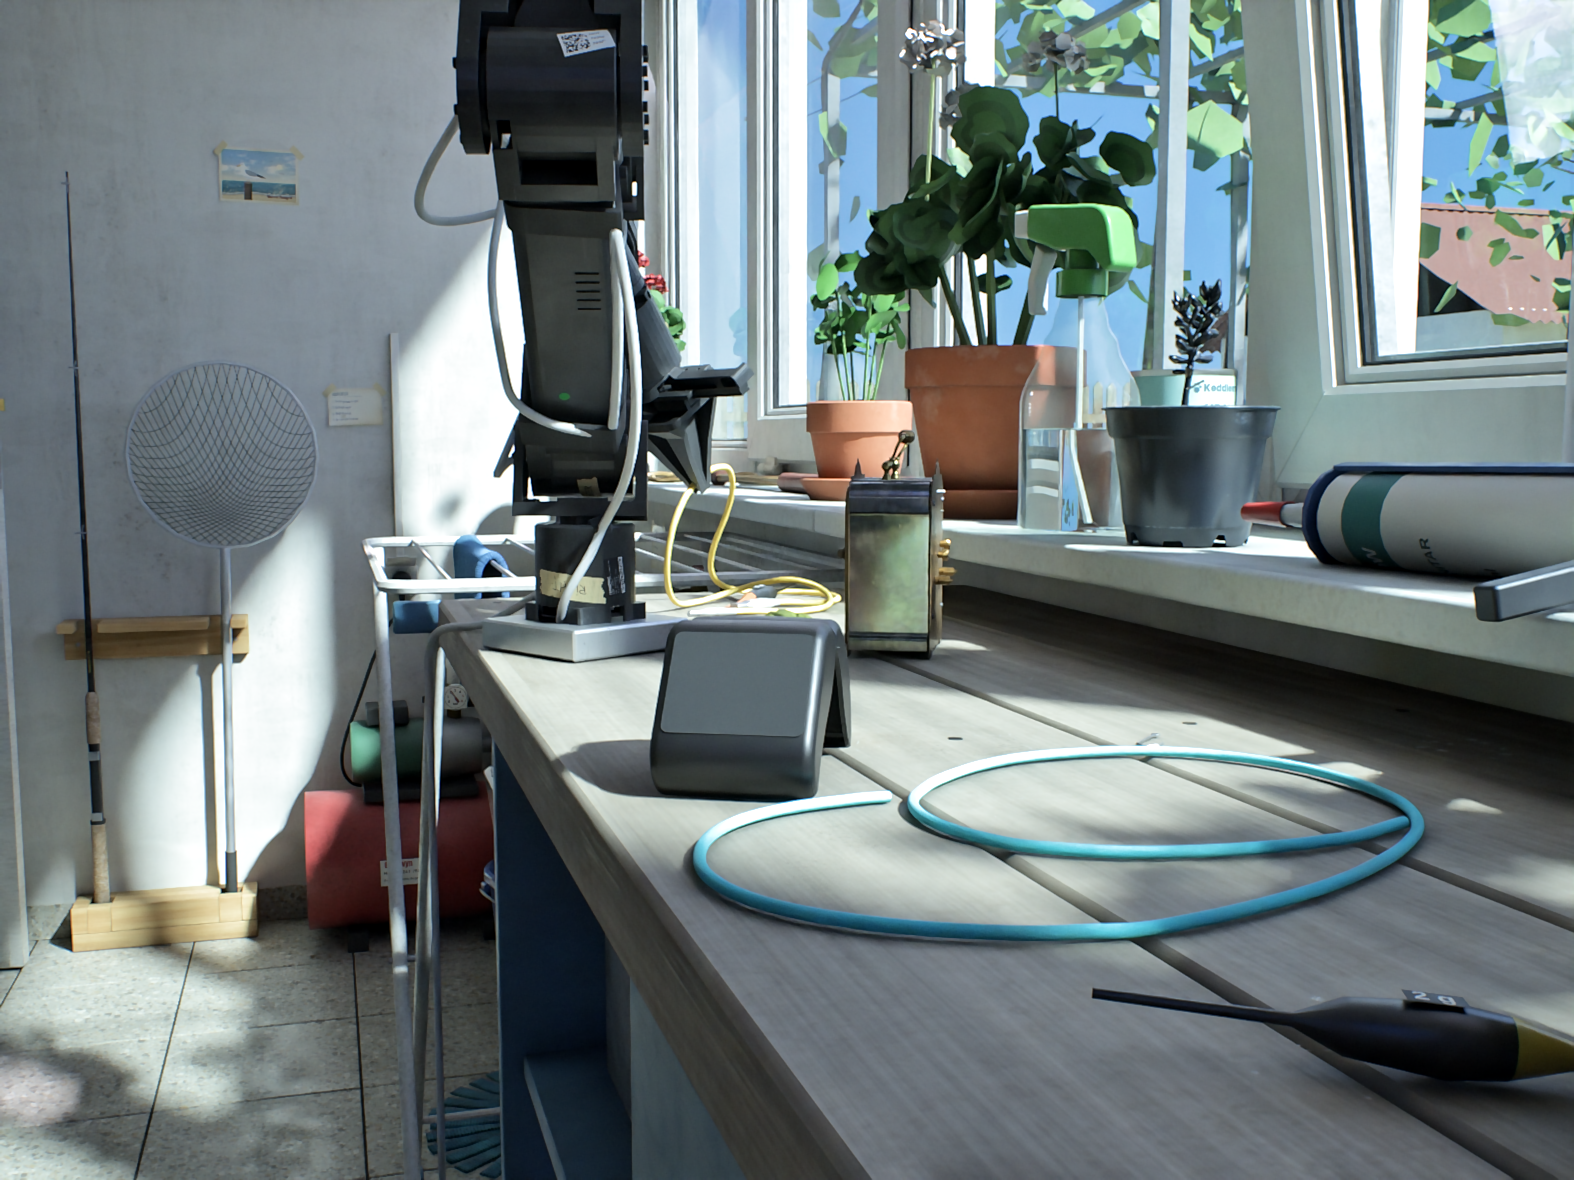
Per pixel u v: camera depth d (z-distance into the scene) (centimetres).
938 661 88.1
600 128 70.3
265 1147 212.7
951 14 168.8
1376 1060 30.2
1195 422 86.5
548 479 96.2
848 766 59.9
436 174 308.2
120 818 303.0
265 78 297.1
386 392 309.6
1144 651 92.4
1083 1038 32.7
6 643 277.1
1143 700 74.9
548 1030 125.6
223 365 300.1
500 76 69.0
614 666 86.2
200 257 296.9
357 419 308.5
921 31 121.2
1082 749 61.1
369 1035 252.9
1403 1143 27.7
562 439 88.0
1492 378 87.5
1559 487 63.1
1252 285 114.1
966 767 57.8
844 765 60.1
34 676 295.8
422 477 313.5
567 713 71.5
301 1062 241.8
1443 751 62.8
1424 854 47.1
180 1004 266.6
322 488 307.9
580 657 87.3
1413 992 30.6
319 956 291.5
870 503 88.5
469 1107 224.8
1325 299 100.5
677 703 54.4
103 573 297.6
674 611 114.0
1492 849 47.7
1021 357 118.5
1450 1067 29.7
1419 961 37.5
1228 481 87.7
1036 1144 27.8
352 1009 264.4
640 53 69.9
